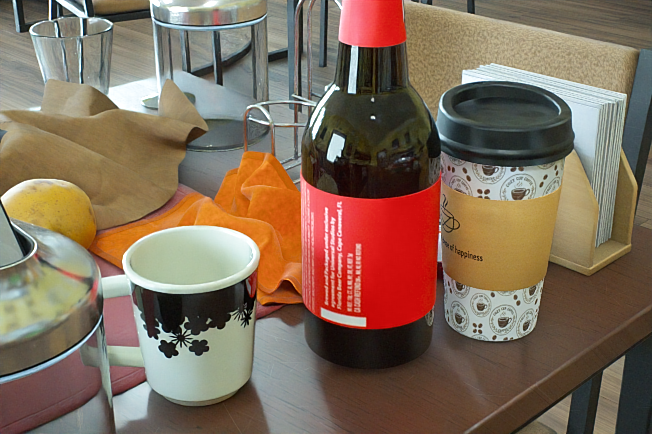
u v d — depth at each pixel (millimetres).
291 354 673
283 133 1052
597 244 792
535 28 1035
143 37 4293
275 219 821
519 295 671
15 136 855
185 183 935
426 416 611
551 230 664
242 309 596
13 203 735
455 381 644
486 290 668
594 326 703
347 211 605
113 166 880
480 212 642
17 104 3507
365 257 615
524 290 671
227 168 967
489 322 679
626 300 736
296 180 888
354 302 629
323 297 639
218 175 951
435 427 601
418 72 1132
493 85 679
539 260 665
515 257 654
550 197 645
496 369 656
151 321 589
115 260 790
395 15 584
